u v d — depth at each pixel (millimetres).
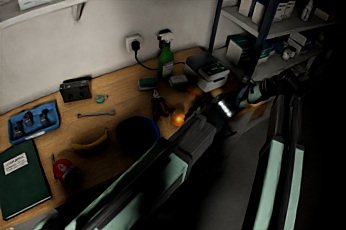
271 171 425
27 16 577
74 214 1058
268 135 540
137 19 1061
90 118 978
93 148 848
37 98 1042
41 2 602
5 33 728
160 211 1605
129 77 1173
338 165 1951
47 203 714
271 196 396
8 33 737
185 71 1209
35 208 695
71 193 751
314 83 2440
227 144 1347
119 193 369
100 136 921
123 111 1019
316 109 2458
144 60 1287
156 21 1132
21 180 732
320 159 1990
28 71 913
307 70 2099
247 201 1693
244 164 1914
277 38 1624
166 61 1090
